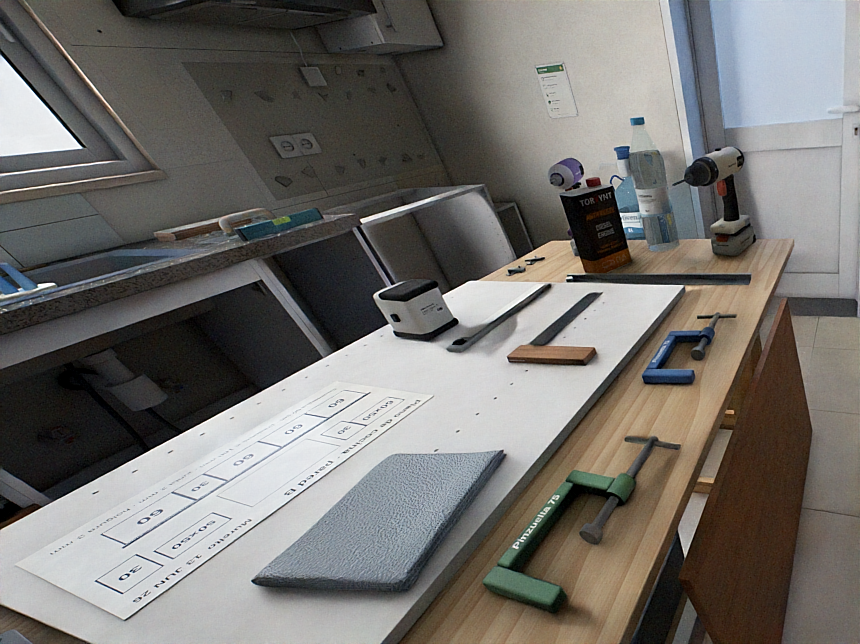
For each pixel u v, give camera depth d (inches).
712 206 90.23
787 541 42.84
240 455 20.41
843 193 82.94
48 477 48.74
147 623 13.66
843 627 39.06
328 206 73.21
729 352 25.37
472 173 92.20
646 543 15.09
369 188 79.19
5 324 33.49
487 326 29.43
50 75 49.03
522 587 13.43
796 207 87.30
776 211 88.80
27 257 46.68
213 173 60.01
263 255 49.04
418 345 28.69
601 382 22.89
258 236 48.90
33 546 16.84
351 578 13.80
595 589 13.84
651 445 18.52
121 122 52.55
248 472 19.31
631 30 69.54
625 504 16.62
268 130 65.37
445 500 16.22
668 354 25.38
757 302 30.79
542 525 15.49
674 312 30.67
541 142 84.25
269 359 58.85
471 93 82.27
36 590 15.10
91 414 51.31
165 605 14.13
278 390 25.36
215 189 60.27
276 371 60.24
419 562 14.24
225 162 61.10
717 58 76.30
